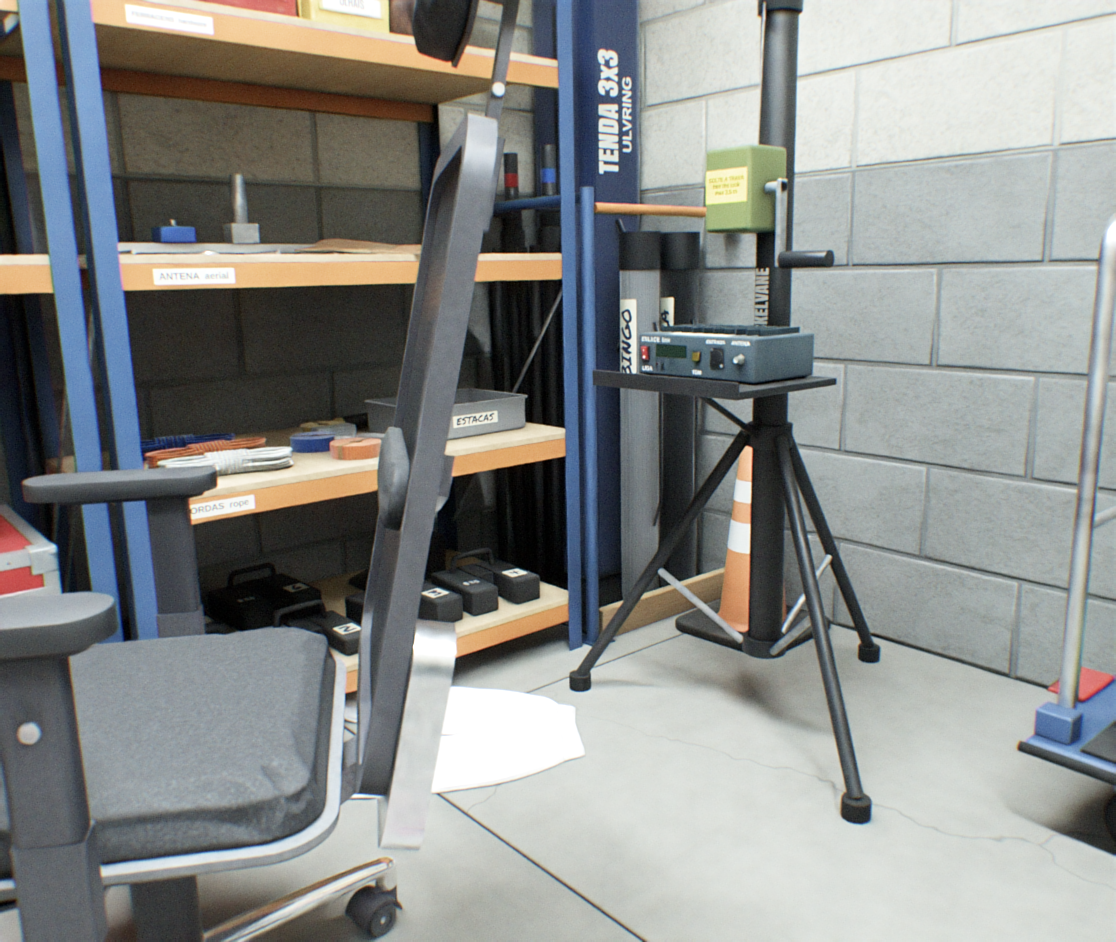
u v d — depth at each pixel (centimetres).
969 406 184.5
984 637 189.2
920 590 198.4
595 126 223.6
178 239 161.5
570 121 183.8
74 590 183.8
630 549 226.9
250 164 195.2
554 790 149.2
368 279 160.9
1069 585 129.8
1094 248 163.6
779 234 146.0
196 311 192.3
